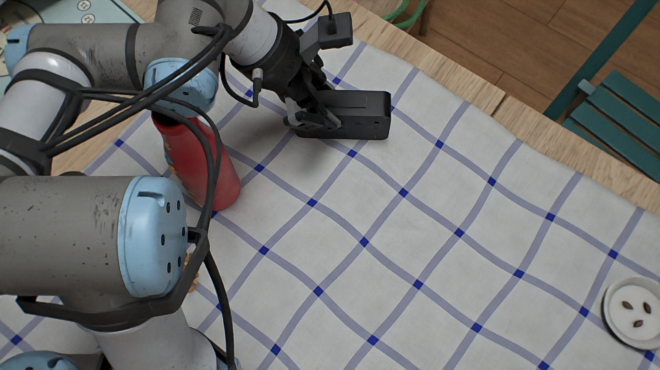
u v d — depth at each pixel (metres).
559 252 0.716
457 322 0.688
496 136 0.775
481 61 1.680
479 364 0.670
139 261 0.309
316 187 0.754
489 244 0.721
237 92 0.808
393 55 0.824
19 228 0.309
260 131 0.785
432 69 0.816
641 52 1.680
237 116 0.794
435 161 0.764
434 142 0.774
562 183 0.749
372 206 0.743
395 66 0.818
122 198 0.315
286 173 0.762
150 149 0.778
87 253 0.308
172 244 0.341
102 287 0.320
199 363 0.458
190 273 0.364
